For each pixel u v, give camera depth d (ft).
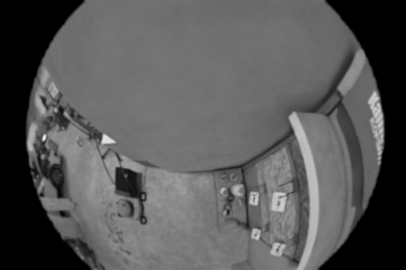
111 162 5.948
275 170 2.656
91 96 0.796
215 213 4.862
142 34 0.467
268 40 0.548
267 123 1.708
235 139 2.216
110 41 0.407
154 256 3.066
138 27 0.407
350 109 0.441
